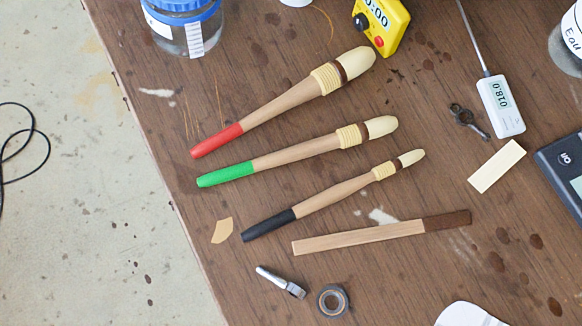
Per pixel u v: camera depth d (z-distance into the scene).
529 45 0.735
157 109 0.672
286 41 0.711
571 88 0.721
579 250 0.661
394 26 0.652
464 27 0.736
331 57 0.709
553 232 0.665
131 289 1.491
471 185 0.674
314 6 0.728
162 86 0.681
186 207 0.641
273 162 0.647
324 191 0.645
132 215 1.547
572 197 0.656
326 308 0.613
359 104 0.694
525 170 0.685
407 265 0.641
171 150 0.659
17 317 1.451
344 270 0.634
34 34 1.679
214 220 0.639
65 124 1.607
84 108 1.625
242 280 0.622
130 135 1.612
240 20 0.715
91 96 1.637
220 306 0.612
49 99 1.625
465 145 0.689
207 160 0.659
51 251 1.504
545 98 0.715
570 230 0.667
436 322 0.623
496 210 0.668
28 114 1.607
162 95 0.678
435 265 0.643
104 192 1.560
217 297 0.615
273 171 0.661
